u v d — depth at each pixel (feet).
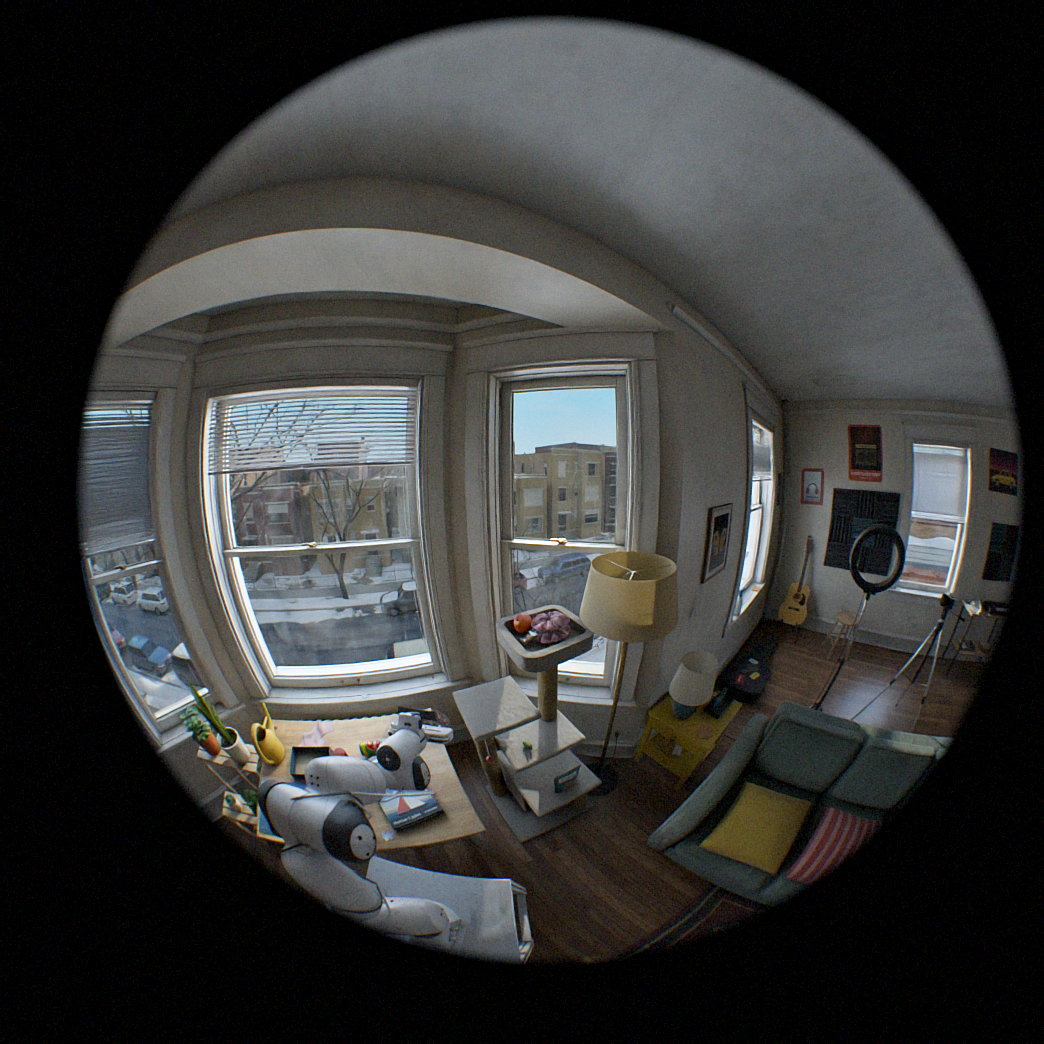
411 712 1.753
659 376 3.305
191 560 1.469
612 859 1.353
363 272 1.643
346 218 0.978
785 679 4.757
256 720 1.631
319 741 1.710
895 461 3.885
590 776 2.650
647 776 3.214
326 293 2.459
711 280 2.712
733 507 4.612
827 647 5.144
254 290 1.060
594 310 2.877
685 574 3.654
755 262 2.011
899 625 2.983
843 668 3.840
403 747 1.277
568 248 2.141
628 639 2.392
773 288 2.366
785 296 2.416
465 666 4.386
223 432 1.946
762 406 5.703
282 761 1.000
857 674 3.228
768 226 1.322
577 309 2.873
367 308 3.031
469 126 0.671
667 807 2.307
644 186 1.380
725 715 3.030
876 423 4.442
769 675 4.942
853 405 5.184
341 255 1.296
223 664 1.525
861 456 5.160
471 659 4.378
